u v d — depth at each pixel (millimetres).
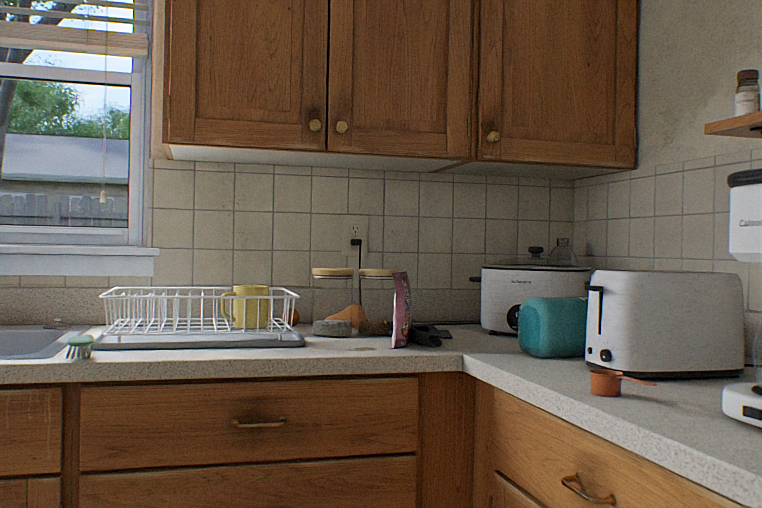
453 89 1777
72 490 1320
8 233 1896
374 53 1723
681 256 1738
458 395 1524
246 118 1649
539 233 2211
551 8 1849
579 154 1872
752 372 1306
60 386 1303
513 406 1302
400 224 2090
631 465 945
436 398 1511
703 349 1218
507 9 1821
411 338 1622
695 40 1711
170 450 1347
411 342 1624
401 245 2092
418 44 1753
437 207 2121
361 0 1717
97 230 1939
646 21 1902
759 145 1508
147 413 1336
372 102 1722
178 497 1352
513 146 1821
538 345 1429
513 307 1757
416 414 1478
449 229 2131
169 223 1917
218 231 1951
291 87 1672
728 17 1604
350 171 2049
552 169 1969
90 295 1853
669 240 1781
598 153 1887
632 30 1913
